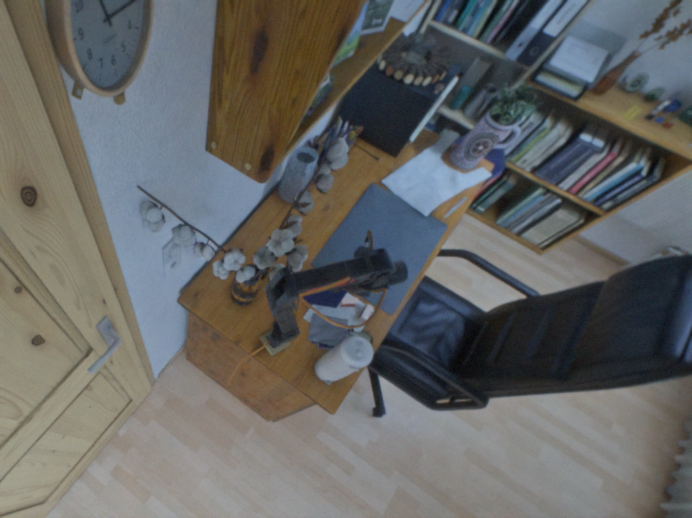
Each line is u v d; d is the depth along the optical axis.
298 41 0.506
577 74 1.583
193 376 1.937
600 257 2.256
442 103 2.028
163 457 1.793
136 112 0.546
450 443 1.848
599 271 2.221
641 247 2.113
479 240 2.279
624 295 0.961
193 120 0.686
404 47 1.311
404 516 1.727
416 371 1.360
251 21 0.526
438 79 1.279
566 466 1.823
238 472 1.777
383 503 1.744
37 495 1.341
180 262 1.083
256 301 1.255
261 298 1.260
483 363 1.222
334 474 1.784
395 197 1.421
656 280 0.918
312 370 1.175
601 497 1.777
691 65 1.539
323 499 1.744
